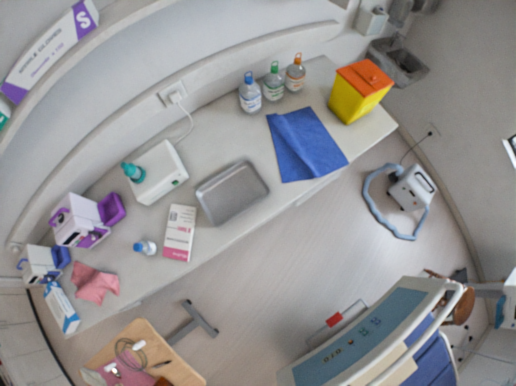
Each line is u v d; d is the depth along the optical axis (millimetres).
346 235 1547
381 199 1624
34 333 918
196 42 521
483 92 730
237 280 1461
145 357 570
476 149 1036
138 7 196
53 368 826
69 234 475
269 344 1322
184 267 641
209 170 731
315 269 1481
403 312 691
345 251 1514
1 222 347
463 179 1298
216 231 674
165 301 1401
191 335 1330
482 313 1225
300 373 734
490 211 1078
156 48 454
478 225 1268
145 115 604
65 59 172
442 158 1448
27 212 444
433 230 1541
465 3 381
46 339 1072
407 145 1775
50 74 166
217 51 602
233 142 760
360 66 618
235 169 715
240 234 673
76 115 434
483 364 721
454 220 1561
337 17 684
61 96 342
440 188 1619
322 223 1574
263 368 1259
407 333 571
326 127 780
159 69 529
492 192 1006
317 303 1410
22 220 434
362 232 1552
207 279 1460
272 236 1549
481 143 962
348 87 616
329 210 1601
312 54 877
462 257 1452
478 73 683
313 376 661
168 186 667
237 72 752
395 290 908
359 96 599
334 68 881
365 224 1569
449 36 711
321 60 896
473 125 966
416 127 1568
